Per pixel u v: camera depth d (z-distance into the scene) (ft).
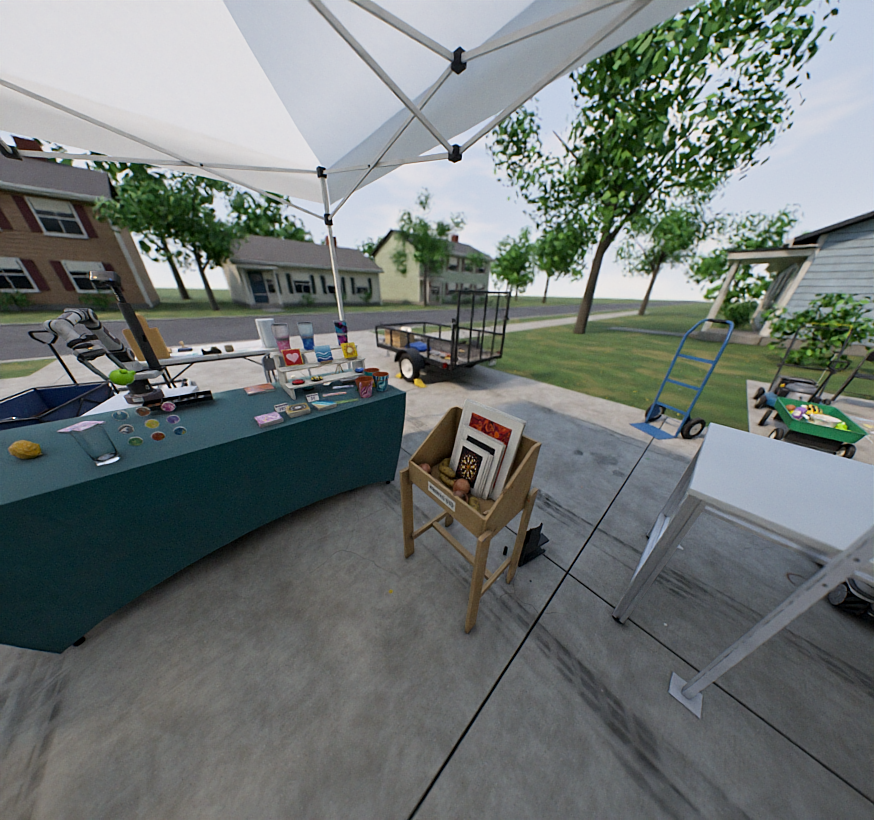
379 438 5.505
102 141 4.065
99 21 3.122
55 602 3.046
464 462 3.601
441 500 3.308
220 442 3.584
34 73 3.467
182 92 3.957
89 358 3.658
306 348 5.491
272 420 4.050
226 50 3.696
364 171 5.010
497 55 2.786
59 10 2.971
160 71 3.674
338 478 5.206
